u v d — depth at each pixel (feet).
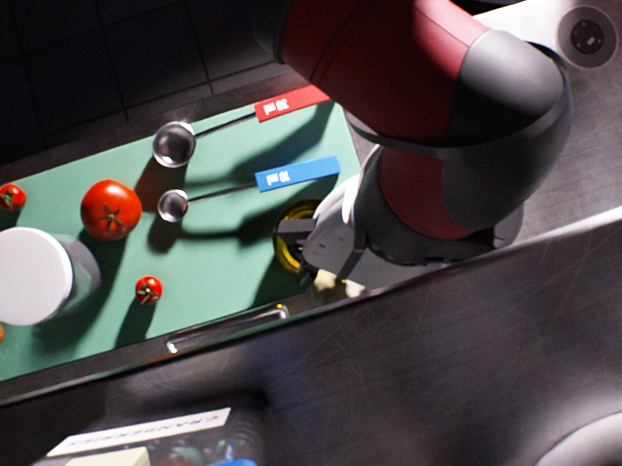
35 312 2.345
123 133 2.916
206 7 6.008
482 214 1.504
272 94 2.908
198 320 2.852
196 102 2.916
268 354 1.051
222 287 2.859
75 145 2.919
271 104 2.808
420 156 1.457
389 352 1.046
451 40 1.382
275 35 1.464
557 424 1.029
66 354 2.858
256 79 5.949
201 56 5.978
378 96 1.419
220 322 2.685
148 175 2.901
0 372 2.861
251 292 2.854
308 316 1.059
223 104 2.912
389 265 1.879
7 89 6.014
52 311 2.343
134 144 2.912
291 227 2.162
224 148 2.899
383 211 1.705
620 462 0.855
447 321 1.046
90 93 5.986
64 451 0.813
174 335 2.688
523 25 2.897
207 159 2.898
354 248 1.845
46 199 2.907
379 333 1.048
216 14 6.001
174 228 2.882
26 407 1.056
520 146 1.346
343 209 1.916
